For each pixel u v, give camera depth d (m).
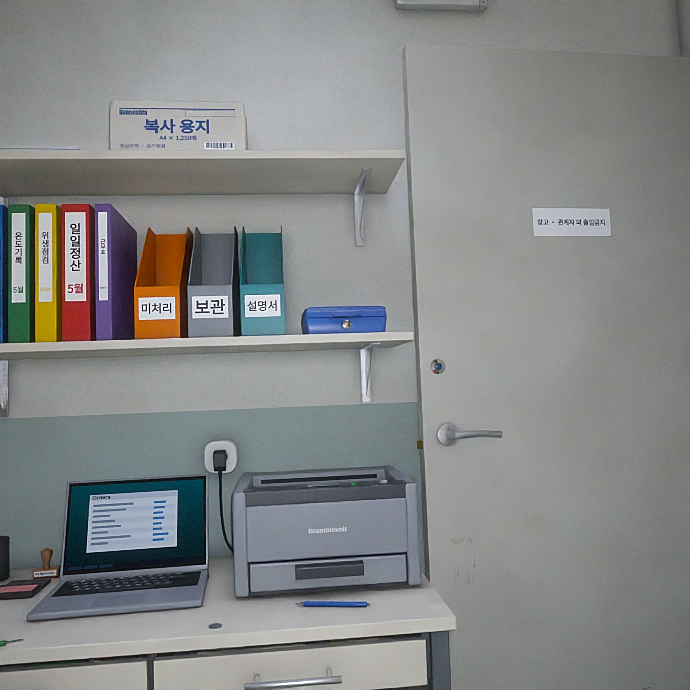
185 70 1.760
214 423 1.697
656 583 1.658
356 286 1.763
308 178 1.632
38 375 1.661
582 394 1.667
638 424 1.685
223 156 1.469
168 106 1.490
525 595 1.603
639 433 1.683
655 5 1.919
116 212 1.493
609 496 1.657
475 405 1.620
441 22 1.846
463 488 1.599
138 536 1.499
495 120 1.688
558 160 1.707
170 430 1.684
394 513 1.351
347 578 1.329
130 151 1.448
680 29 1.911
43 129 1.709
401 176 1.799
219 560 1.630
